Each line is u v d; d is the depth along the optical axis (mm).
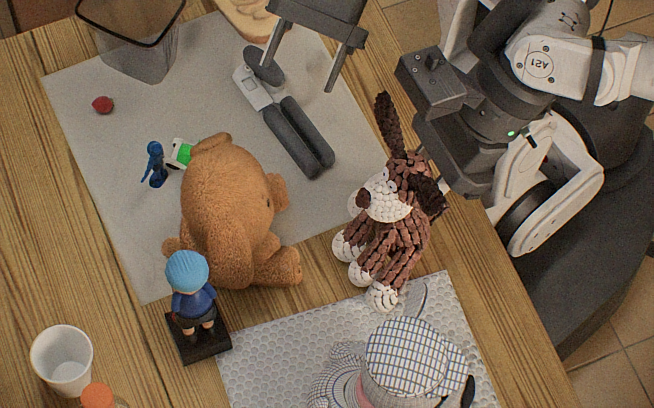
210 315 1837
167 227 1989
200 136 2053
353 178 2021
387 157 2035
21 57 2117
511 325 1919
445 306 1929
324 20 1858
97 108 2052
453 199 2005
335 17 1858
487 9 2054
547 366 1892
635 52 1646
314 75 2097
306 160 1993
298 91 2085
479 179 1786
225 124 2062
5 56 2118
